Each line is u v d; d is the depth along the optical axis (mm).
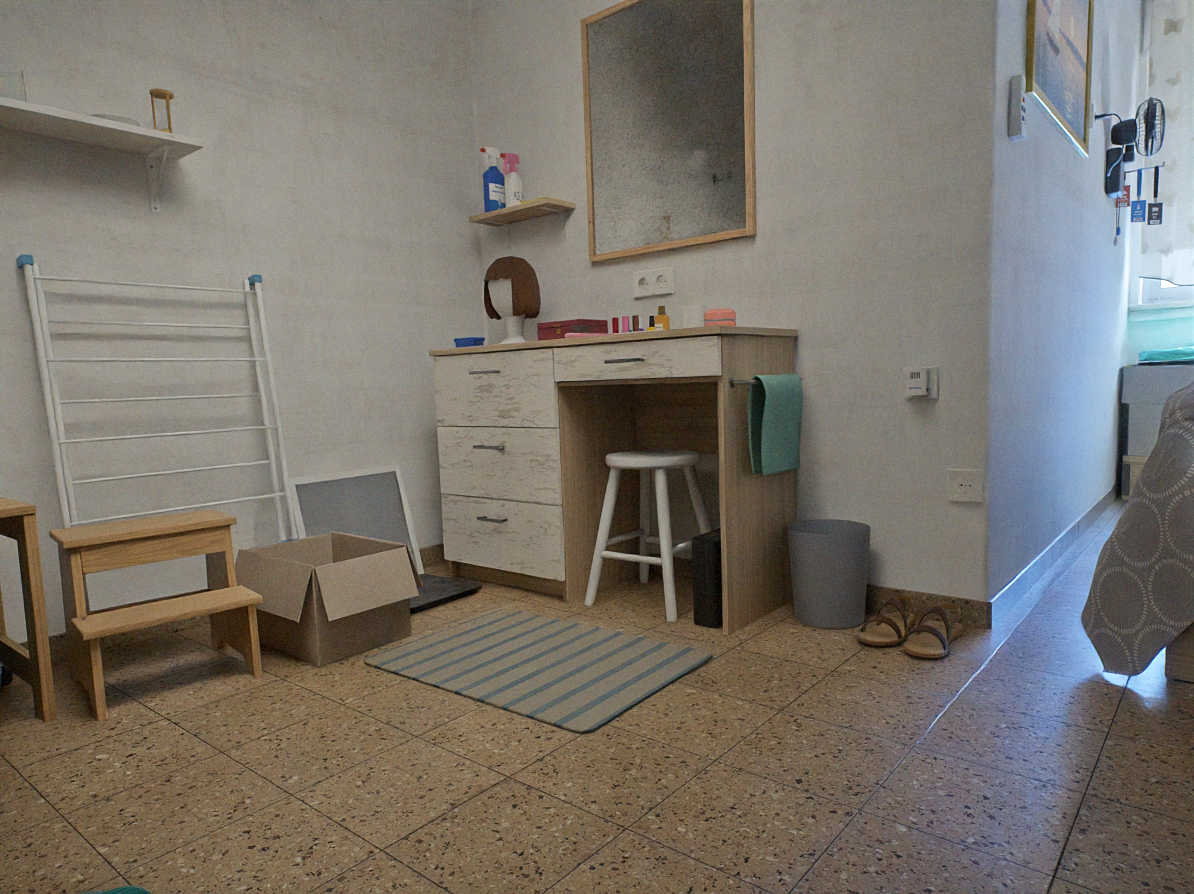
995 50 1822
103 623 1627
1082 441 2962
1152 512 1559
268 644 2006
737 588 1988
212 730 1529
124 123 1891
